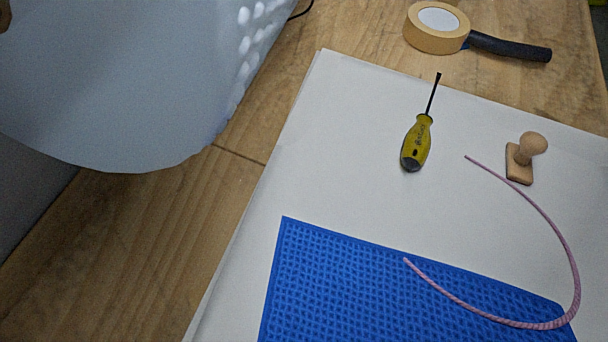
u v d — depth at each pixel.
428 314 0.554
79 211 0.682
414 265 0.594
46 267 0.624
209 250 0.638
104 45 0.192
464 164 0.706
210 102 0.183
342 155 0.716
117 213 0.679
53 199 0.701
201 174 0.725
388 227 0.632
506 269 0.596
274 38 0.226
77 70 0.215
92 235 0.655
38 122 0.270
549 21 1.009
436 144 0.733
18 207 0.631
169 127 0.209
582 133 0.754
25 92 0.253
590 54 0.932
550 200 0.666
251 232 0.626
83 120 0.243
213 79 0.174
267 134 0.781
